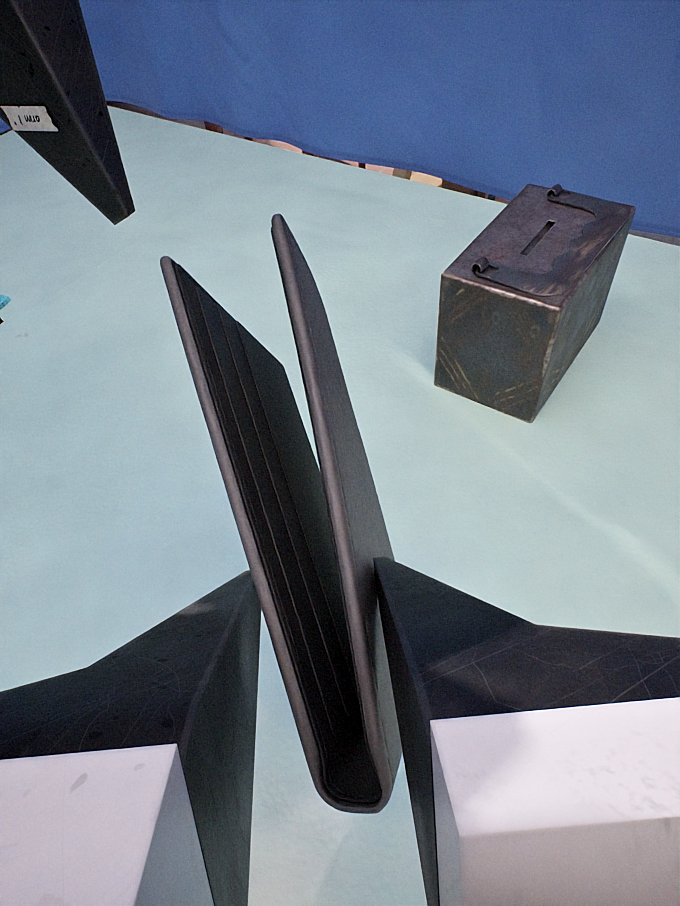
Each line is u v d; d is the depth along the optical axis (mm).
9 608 320
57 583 327
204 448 379
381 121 565
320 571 130
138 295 497
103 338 464
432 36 488
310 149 631
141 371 434
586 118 444
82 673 73
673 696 56
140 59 710
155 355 444
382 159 593
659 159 438
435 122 536
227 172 625
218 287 492
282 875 232
